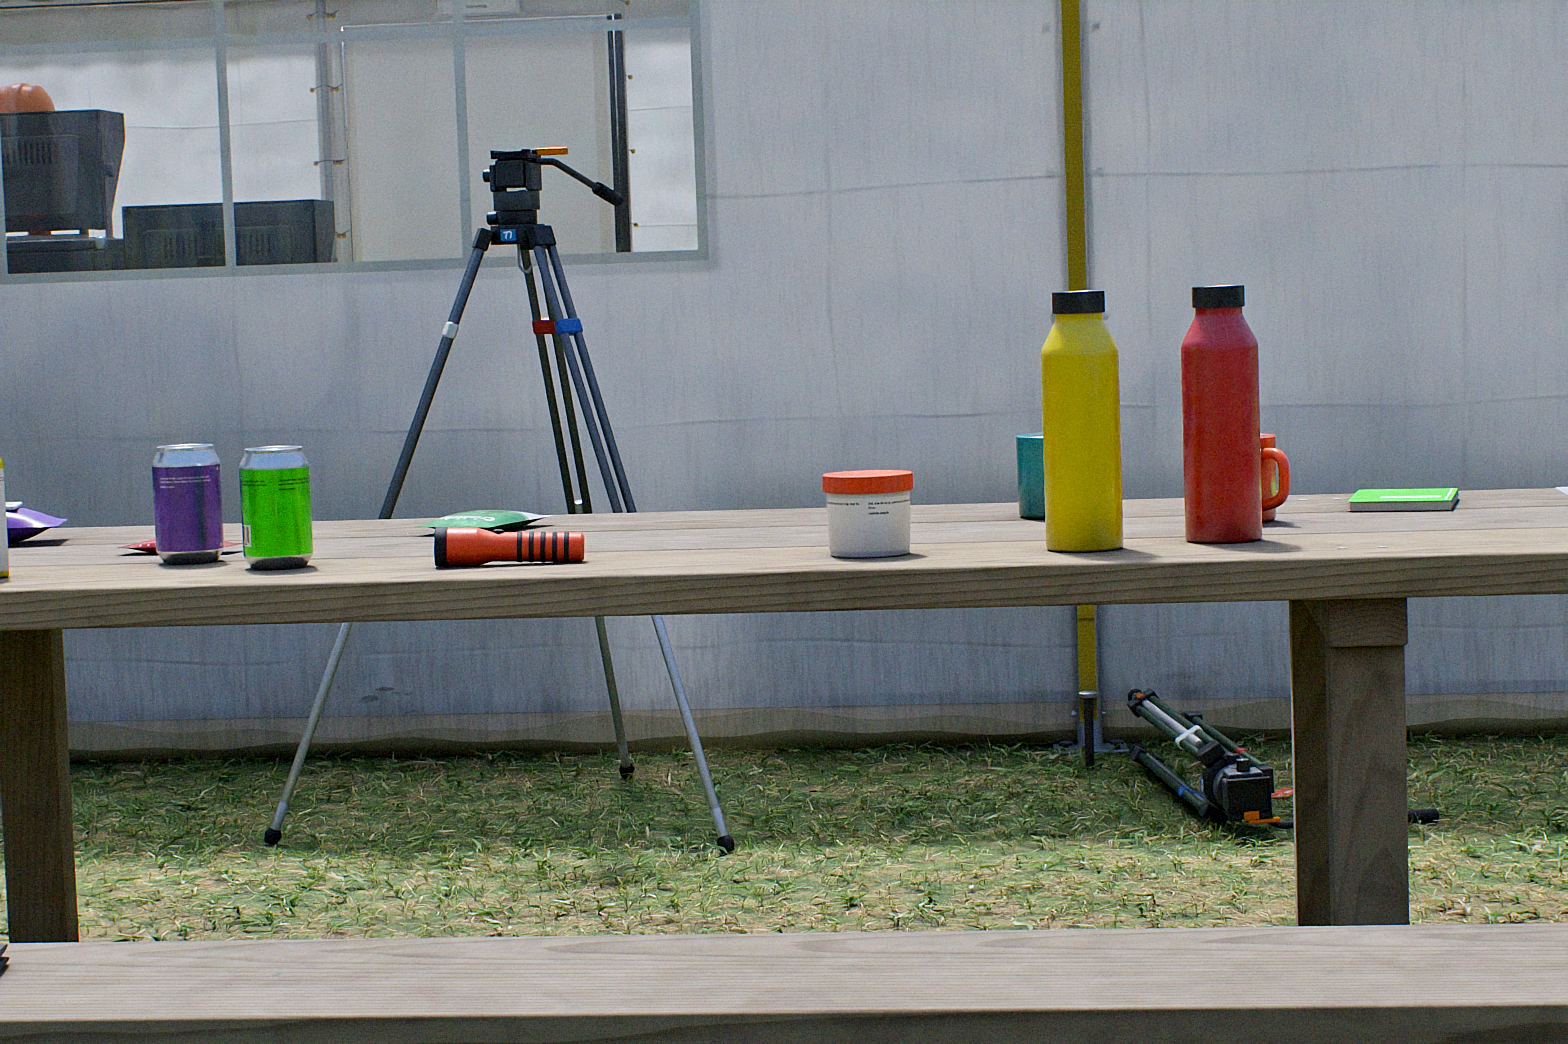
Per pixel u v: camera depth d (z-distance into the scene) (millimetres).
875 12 6372
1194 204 6345
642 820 5699
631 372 6489
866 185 6407
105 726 6668
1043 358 2905
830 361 6449
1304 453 6367
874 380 6441
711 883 5095
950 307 6412
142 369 6590
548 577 2852
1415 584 2774
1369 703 2840
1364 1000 2364
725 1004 2422
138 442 6605
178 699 6645
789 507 6482
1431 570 2772
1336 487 6367
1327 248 6328
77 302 6588
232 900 5180
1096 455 2888
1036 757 6292
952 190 6390
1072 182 6203
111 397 6601
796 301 6443
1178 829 5517
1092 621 6157
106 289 6582
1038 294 6392
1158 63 6326
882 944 2613
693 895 5090
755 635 6513
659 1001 2439
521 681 6570
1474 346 6315
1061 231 6377
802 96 6404
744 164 6428
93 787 6388
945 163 6388
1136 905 4894
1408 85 6282
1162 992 2411
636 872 5221
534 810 5938
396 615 2867
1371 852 2852
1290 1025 2357
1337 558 2780
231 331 6565
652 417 6493
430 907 5017
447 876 5240
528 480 6530
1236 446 2924
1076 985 2444
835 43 6388
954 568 2814
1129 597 2800
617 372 6492
